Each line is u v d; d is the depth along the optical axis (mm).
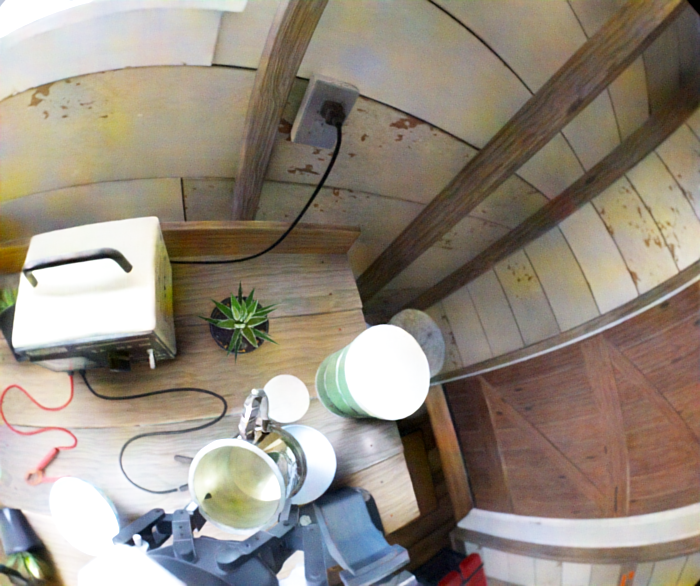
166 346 288
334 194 542
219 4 125
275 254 510
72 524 123
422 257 988
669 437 376
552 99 302
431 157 493
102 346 209
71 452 196
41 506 110
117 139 245
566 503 753
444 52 265
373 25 219
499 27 210
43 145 163
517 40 227
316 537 117
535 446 1002
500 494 1124
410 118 388
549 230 819
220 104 278
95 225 230
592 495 629
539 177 620
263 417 239
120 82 173
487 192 508
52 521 110
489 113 389
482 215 780
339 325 505
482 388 1323
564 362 914
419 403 327
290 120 344
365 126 390
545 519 825
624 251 552
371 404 298
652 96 227
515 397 1147
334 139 374
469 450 1403
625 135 413
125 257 222
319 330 482
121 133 241
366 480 389
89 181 275
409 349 359
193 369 355
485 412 1296
